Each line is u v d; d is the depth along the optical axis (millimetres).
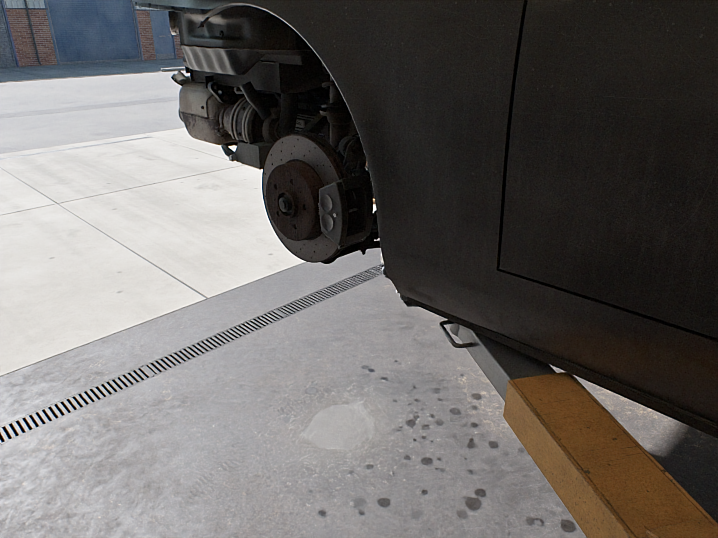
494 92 786
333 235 1278
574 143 727
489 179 839
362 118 962
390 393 2924
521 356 1023
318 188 1305
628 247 739
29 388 2958
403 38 864
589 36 677
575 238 784
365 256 4602
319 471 2421
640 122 664
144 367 3137
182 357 3232
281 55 1590
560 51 705
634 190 697
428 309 1110
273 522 2176
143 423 2705
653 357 774
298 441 2592
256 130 1806
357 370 3114
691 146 635
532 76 738
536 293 863
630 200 707
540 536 2119
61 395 2904
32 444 2571
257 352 3280
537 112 747
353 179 1256
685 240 684
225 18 1526
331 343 3372
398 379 3038
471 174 857
